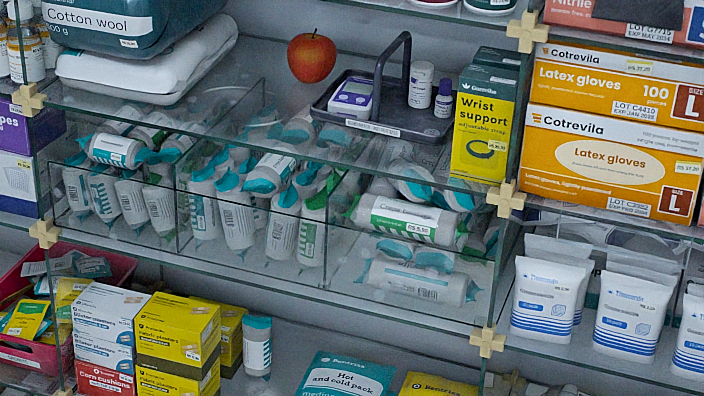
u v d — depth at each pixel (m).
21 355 1.682
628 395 1.694
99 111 1.769
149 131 1.498
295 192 1.412
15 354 1.686
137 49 1.338
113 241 1.894
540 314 1.324
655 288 1.271
